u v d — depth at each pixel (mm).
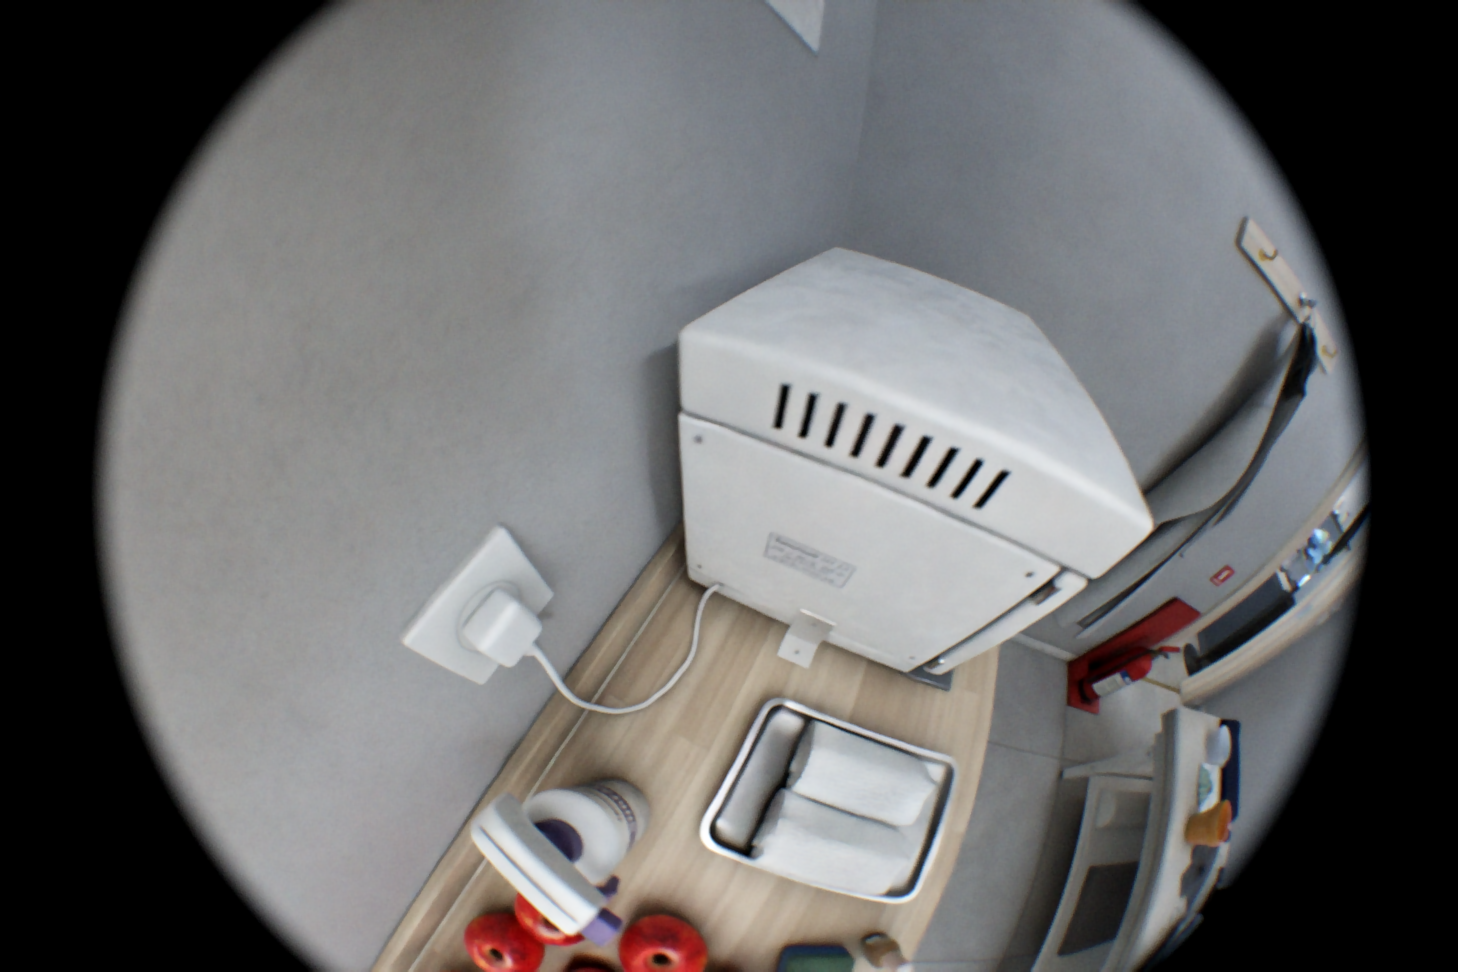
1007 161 369
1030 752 889
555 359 169
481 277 109
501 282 119
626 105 113
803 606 342
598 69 86
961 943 405
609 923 79
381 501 103
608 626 334
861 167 520
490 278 113
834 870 193
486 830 99
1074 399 200
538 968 99
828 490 224
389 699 117
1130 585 614
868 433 190
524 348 147
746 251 307
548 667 222
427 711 144
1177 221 204
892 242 607
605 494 265
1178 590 626
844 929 171
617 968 130
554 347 164
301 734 62
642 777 284
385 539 109
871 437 184
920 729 322
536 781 260
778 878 218
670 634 392
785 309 225
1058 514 151
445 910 121
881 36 281
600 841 144
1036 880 503
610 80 95
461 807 178
